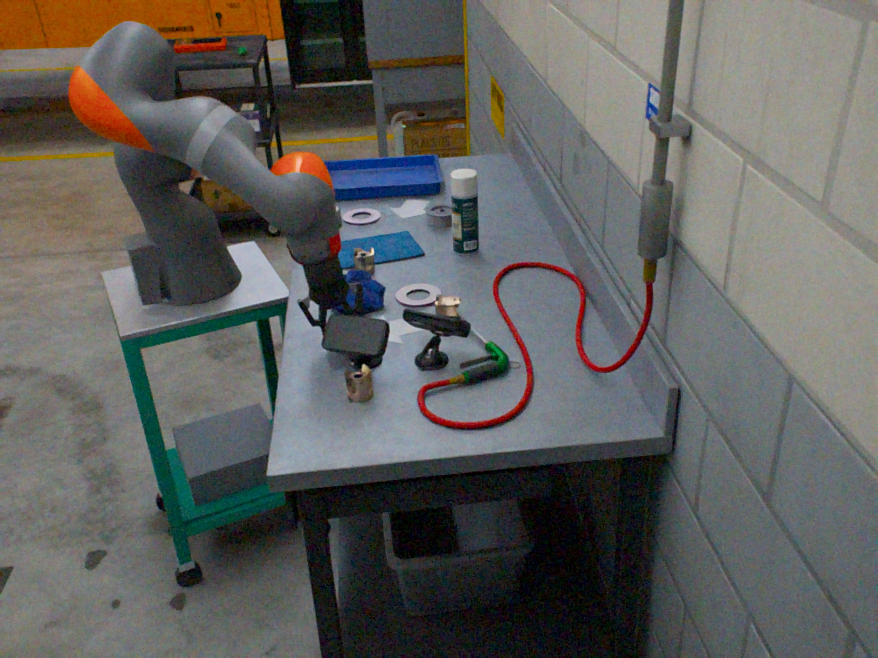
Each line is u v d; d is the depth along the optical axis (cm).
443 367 168.9
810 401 100.5
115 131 160.3
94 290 408.4
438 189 250.8
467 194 205.7
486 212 237.7
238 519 239.9
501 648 193.6
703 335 131.1
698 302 132.0
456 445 147.2
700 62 124.0
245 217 443.4
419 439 149.2
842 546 96.6
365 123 629.9
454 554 191.2
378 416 155.6
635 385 160.8
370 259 205.9
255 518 266.2
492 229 227.3
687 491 144.9
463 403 158.0
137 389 209.5
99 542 261.0
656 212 134.8
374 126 622.5
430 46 403.6
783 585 112.5
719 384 126.7
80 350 360.3
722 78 117.0
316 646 223.6
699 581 143.6
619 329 168.5
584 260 192.1
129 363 205.7
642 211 136.4
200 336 366.1
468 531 224.9
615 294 171.4
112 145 603.6
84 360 353.1
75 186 533.6
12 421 318.1
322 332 174.5
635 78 153.4
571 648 192.9
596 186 185.6
